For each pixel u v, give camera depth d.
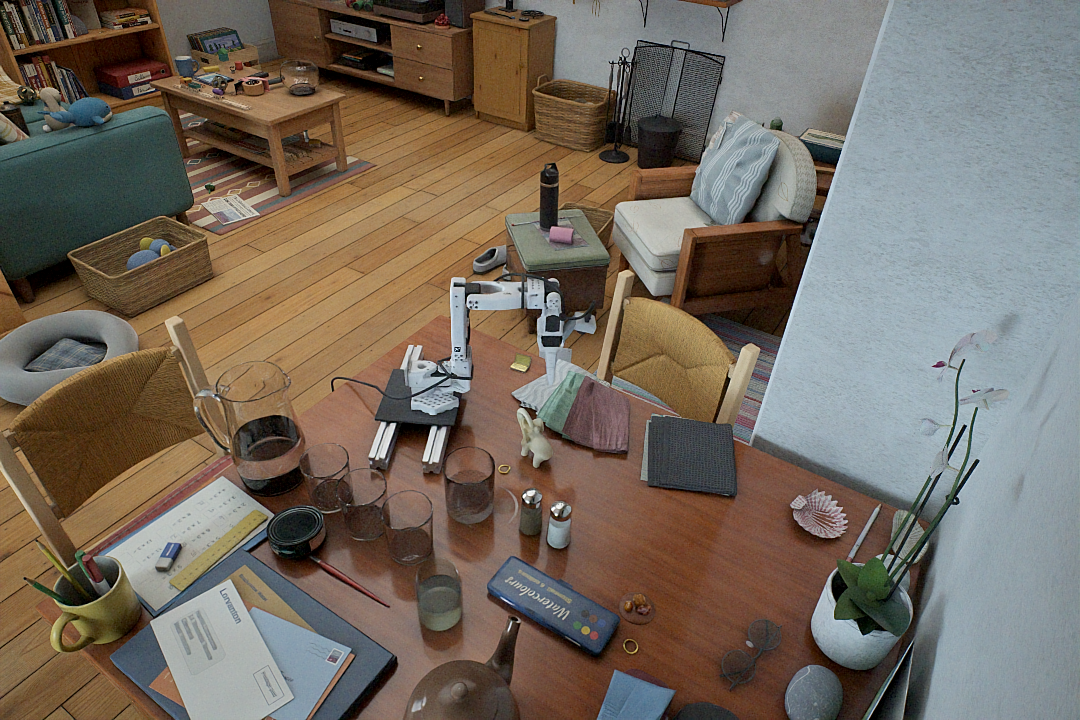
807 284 1.134
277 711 0.870
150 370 1.411
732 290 2.729
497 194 3.839
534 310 2.725
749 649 0.988
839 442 1.253
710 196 2.702
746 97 4.034
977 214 0.949
